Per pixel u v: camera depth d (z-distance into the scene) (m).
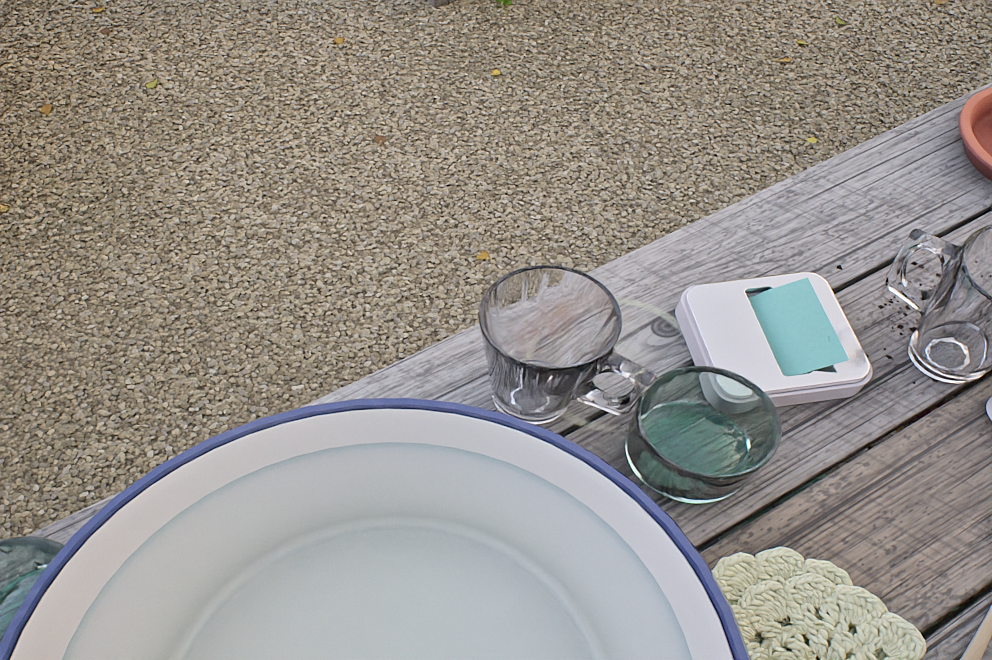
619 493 0.456
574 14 2.190
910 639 0.464
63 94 1.987
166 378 1.580
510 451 0.482
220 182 1.846
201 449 0.462
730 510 0.564
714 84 2.060
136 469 1.480
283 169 1.872
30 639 0.411
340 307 1.681
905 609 0.532
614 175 1.892
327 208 1.816
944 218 0.709
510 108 1.993
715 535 0.557
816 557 0.549
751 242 0.691
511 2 2.190
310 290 1.697
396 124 1.959
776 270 0.676
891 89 2.063
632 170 1.894
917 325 0.649
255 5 2.177
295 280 1.710
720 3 2.231
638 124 1.972
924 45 2.147
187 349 1.621
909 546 0.554
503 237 1.784
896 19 2.201
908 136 0.761
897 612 0.531
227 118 1.962
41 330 1.637
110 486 1.467
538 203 1.835
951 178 0.734
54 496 1.450
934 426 0.602
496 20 2.168
